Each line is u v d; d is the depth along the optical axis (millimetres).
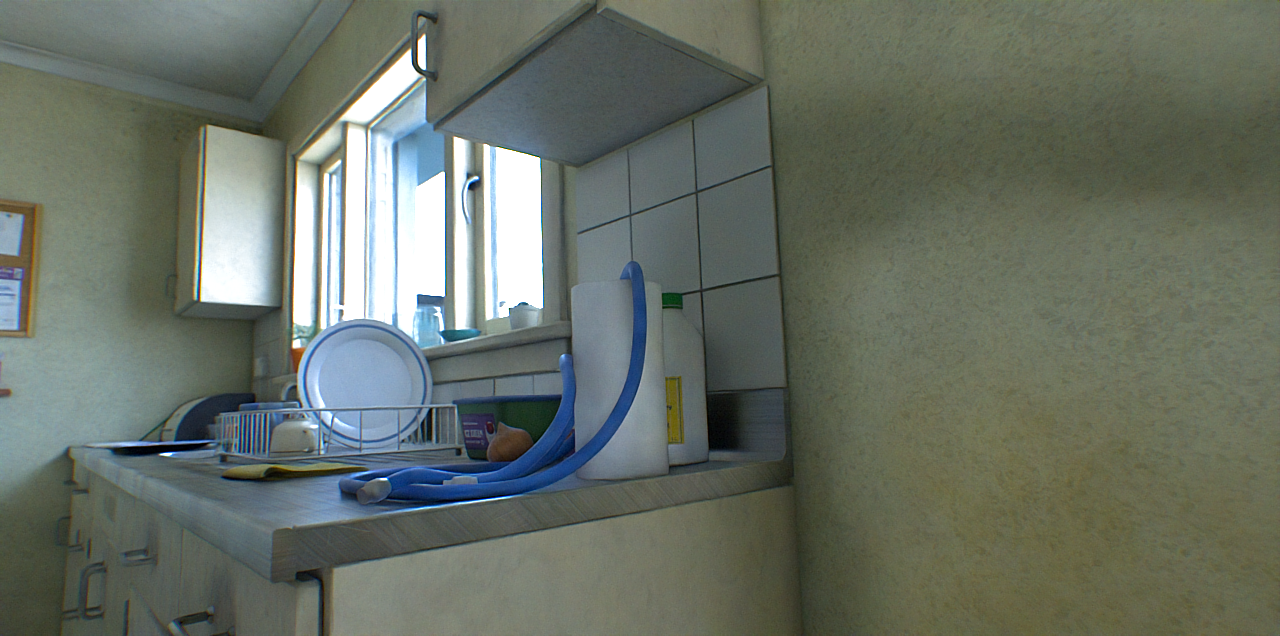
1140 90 629
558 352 1269
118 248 2780
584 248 1239
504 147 1163
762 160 944
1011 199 706
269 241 2734
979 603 707
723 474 794
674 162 1075
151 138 2901
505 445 871
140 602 1080
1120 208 634
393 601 524
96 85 2799
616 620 665
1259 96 569
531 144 1155
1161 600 597
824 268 870
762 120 948
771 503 847
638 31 817
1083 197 657
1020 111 704
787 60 931
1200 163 594
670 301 939
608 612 660
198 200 2593
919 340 771
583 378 776
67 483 2342
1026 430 683
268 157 2768
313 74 2607
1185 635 584
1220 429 574
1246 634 557
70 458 2606
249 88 2997
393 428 1315
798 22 920
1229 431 570
